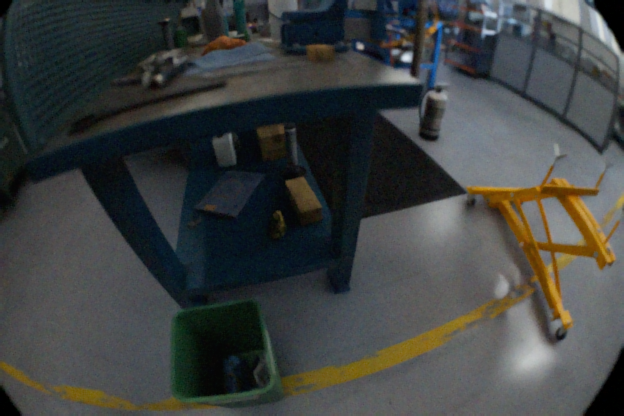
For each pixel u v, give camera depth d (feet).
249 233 3.300
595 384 1.233
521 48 9.485
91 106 1.527
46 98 1.099
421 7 6.961
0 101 5.225
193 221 3.502
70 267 3.861
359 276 3.712
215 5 2.343
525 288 3.173
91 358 2.639
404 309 3.252
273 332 3.131
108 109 1.276
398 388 2.477
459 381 2.401
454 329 2.928
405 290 3.470
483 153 6.164
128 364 2.679
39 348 2.499
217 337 2.497
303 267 2.896
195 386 1.885
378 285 3.573
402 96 1.353
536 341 2.497
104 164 1.586
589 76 5.877
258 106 1.217
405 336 2.962
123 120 1.143
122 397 2.309
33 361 2.262
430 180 5.287
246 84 1.360
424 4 6.851
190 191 4.021
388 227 4.400
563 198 2.594
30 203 5.546
